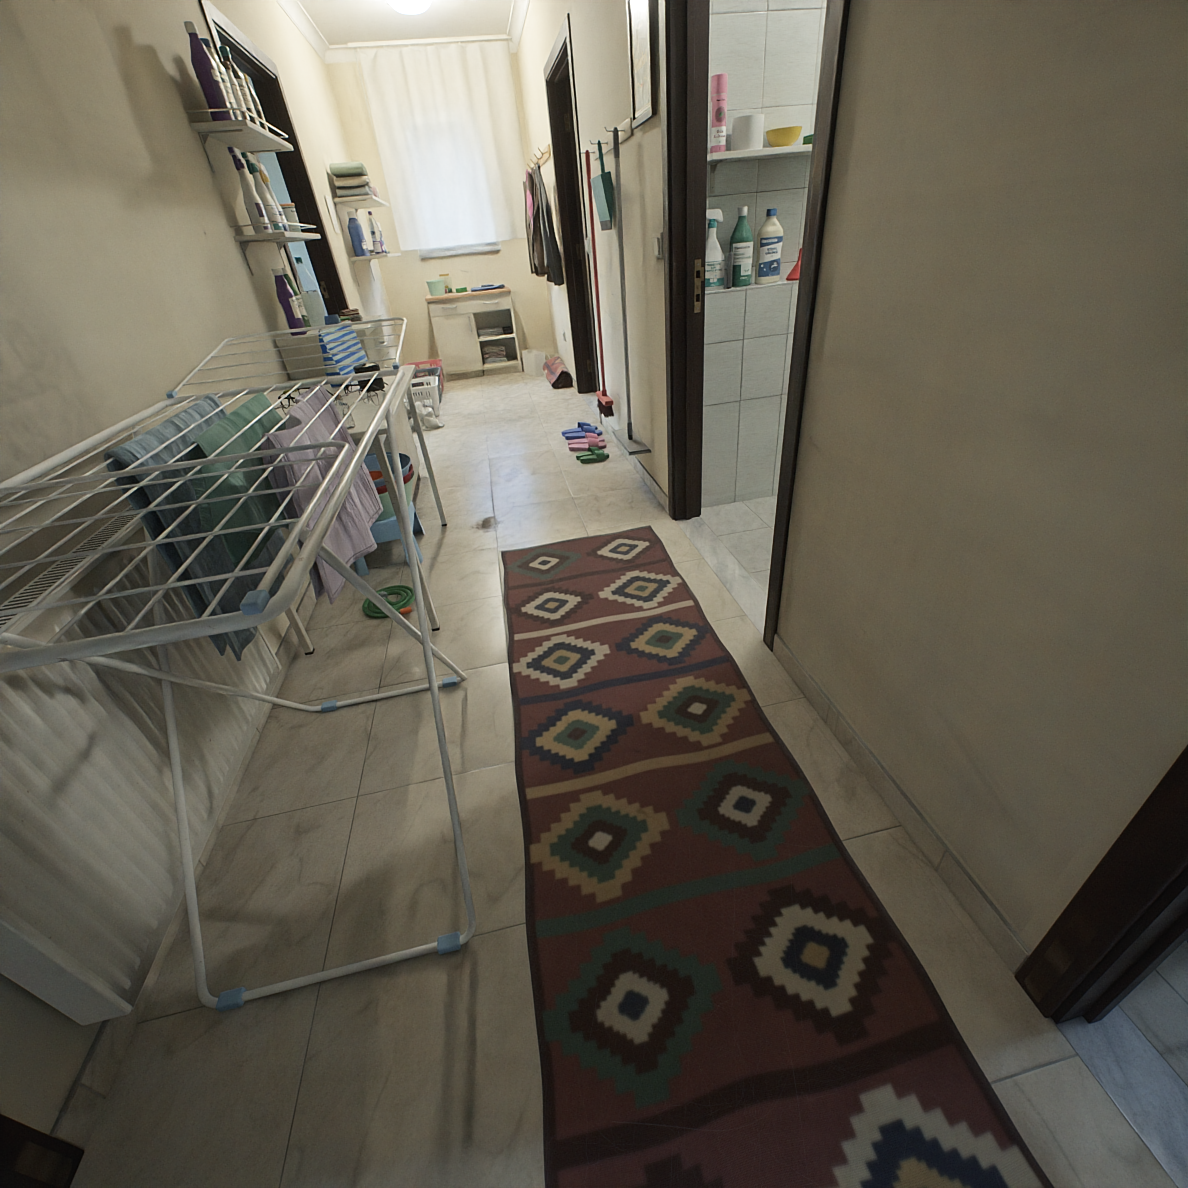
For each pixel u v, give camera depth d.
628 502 2.786
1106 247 0.630
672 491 2.496
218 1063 0.962
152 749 1.064
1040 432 0.748
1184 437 0.591
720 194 2.108
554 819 1.301
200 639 1.278
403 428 2.948
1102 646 0.718
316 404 1.278
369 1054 0.954
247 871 1.263
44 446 1.065
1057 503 0.743
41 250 1.149
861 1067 0.881
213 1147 0.870
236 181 2.238
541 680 1.713
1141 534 0.649
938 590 0.990
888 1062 0.882
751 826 1.245
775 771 1.360
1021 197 0.715
